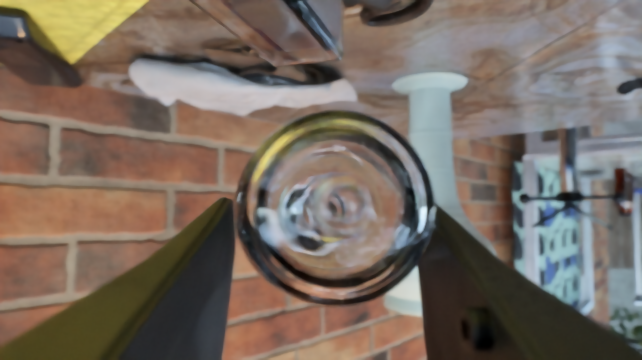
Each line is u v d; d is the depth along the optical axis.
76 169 0.555
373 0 0.255
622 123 4.359
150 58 0.404
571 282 2.278
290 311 0.828
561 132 1.098
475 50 0.378
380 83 0.479
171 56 0.399
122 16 0.307
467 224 0.434
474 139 1.513
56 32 0.334
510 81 0.465
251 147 0.772
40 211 0.523
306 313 0.860
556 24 0.322
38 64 0.355
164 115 0.650
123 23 0.328
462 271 0.064
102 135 0.581
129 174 0.607
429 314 0.081
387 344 1.067
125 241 0.599
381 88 0.499
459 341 0.065
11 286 0.497
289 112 0.549
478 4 0.293
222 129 0.727
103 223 0.578
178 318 0.061
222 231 0.081
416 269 0.399
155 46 0.375
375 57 0.398
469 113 0.619
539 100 0.542
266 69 0.384
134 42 0.365
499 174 1.682
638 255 2.295
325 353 0.897
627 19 0.311
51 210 0.532
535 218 1.572
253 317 0.761
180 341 0.062
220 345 0.082
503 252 1.685
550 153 1.547
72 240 0.549
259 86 0.400
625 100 0.535
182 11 0.308
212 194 0.708
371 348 1.017
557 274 2.067
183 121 0.673
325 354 0.897
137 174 0.616
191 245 0.068
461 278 0.064
